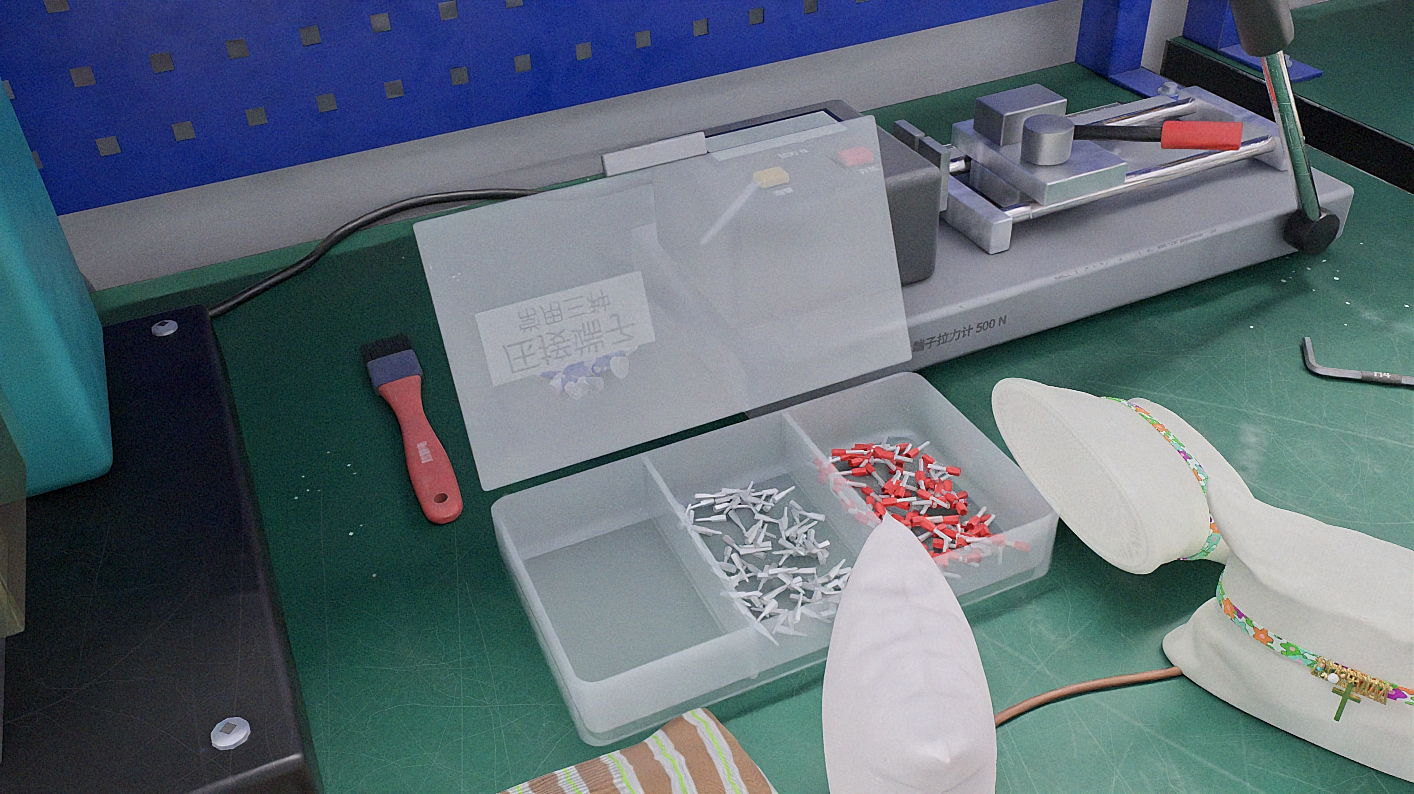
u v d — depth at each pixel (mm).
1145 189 661
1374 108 822
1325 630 386
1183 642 441
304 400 609
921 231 575
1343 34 930
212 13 631
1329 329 617
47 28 604
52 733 384
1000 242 611
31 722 388
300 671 466
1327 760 413
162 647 411
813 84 857
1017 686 444
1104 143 709
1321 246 638
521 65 762
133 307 690
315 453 574
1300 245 634
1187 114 713
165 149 657
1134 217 637
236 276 713
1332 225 632
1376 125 801
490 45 700
